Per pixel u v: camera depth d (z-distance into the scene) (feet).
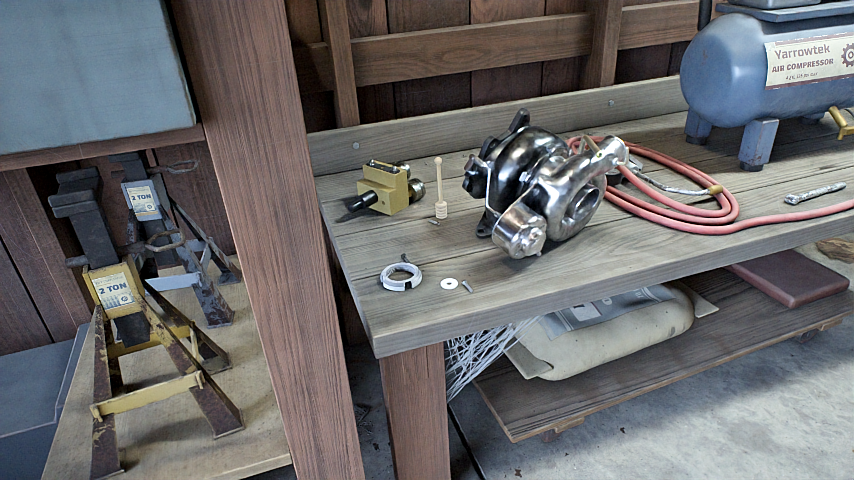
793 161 3.590
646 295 3.764
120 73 1.473
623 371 3.541
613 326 3.516
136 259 3.233
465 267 2.727
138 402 2.316
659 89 4.357
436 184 3.582
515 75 4.313
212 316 3.148
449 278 2.640
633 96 4.309
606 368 3.572
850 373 3.823
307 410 2.300
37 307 3.968
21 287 3.864
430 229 3.074
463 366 3.678
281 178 1.803
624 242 2.847
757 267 4.261
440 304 2.479
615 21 4.038
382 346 2.347
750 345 3.683
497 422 3.622
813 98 3.334
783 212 3.026
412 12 3.844
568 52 4.197
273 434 2.478
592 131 4.263
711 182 3.315
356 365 4.156
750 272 4.219
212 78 1.599
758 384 3.782
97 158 3.630
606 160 2.615
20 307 3.926
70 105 1.471
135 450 2.443
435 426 2.850
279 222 1.872
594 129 4.298
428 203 3.352
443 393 2.755
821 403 3.613
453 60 3.938
